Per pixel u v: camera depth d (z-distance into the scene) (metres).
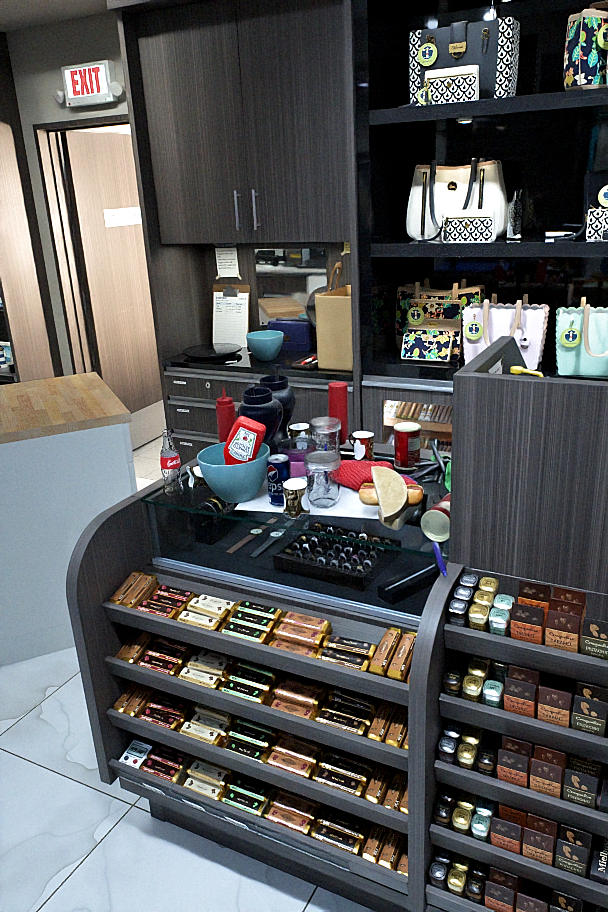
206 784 1.852
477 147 3.071
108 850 2.041
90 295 4.573
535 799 1.384
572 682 1.457
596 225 2.651
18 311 4.304
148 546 1.951
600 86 2.537
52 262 4.408
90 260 4.539
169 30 3.167
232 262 3.812
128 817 2.145
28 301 4.360
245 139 3.175
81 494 2.783
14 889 1.940
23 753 2.412
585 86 2.534
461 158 3.115
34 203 4.309
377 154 2.946
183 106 3.258
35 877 1.971
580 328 2.735
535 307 2.955
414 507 1.747
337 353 3.275
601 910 1.432
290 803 1.749
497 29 2.651
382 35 2.847
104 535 1.807
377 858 1.618
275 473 1.769
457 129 3.084
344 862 1.632
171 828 2.100
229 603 1.779
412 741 1.411
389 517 1.637
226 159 3.248
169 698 1.918
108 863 2.001
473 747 1.452
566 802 1.367
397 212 3.212
